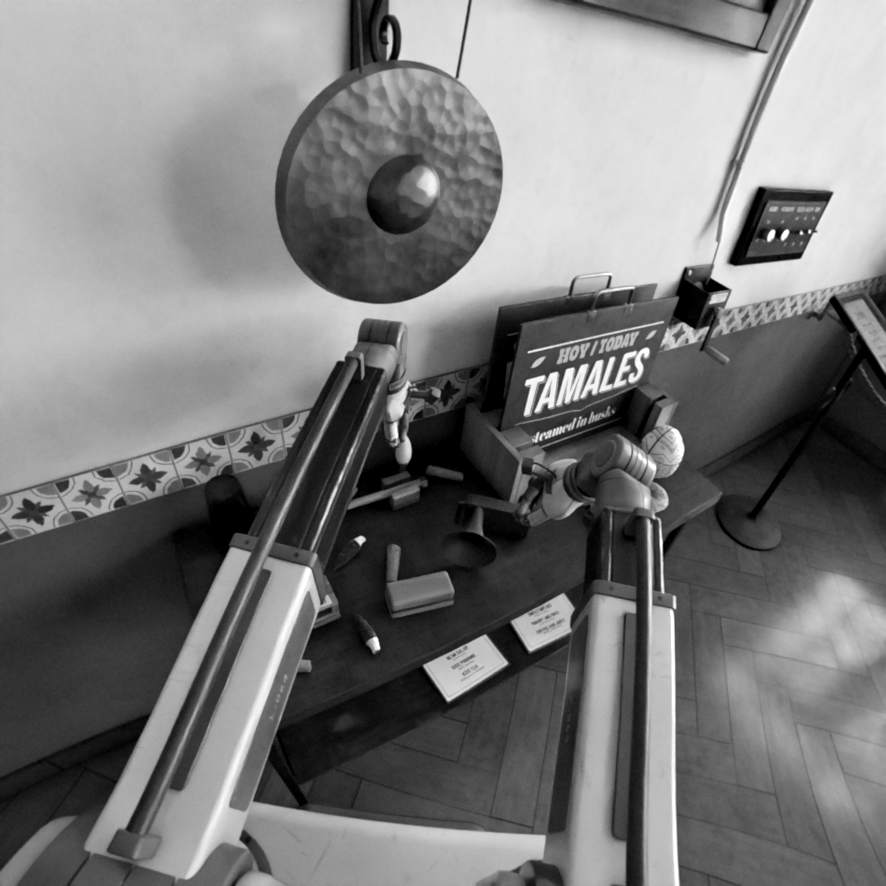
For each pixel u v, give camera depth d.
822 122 1.158
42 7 0.426
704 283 1.320
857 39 1.031
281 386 0.858
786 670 1.630
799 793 1.325
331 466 0.551
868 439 2.615
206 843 0.304
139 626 1.029
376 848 0.443
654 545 0.524
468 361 1.054
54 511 0.752
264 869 0.418
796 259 1.505
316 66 0.570
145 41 0.471
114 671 1.077
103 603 0.934
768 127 1.063
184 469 0.848
